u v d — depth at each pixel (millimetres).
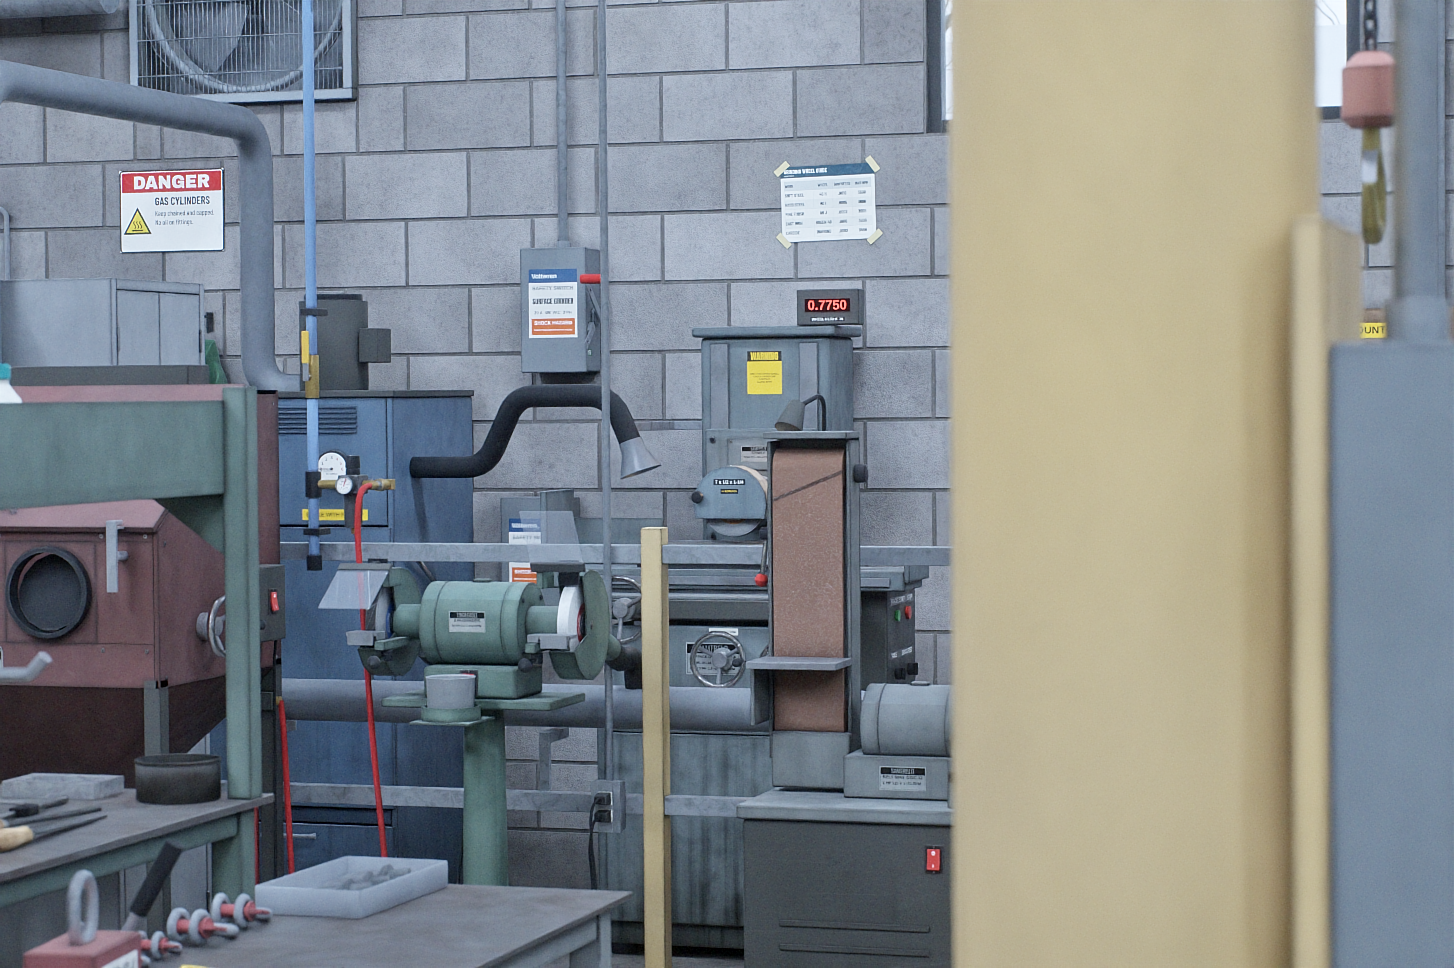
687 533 9039
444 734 8971
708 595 8203
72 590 6675
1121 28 1733
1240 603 1751
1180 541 1740
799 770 6569
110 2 9390
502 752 6795
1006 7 1767
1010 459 1774
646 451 8401
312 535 7143
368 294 9319
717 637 8159
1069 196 1745
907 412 8831
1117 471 1740
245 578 4610
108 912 7616
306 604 8688
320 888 4545
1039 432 1759
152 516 6608
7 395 4141
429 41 9234
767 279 8947
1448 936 1702
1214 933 1749
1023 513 1768
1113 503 1741
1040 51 1751
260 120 9408
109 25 9551
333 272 9351
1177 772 1743
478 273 9210
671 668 8200
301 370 8932
